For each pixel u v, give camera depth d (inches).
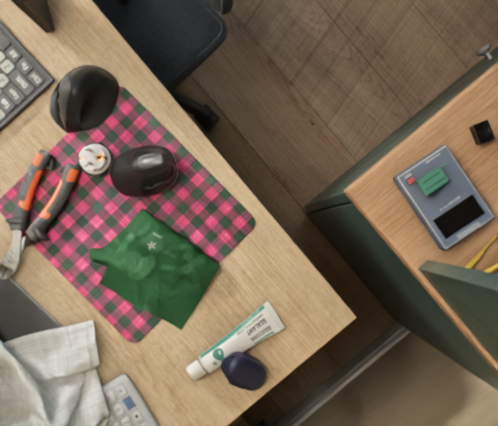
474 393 41.30
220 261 36.08
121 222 36.11
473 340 31.44
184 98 62.06
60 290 36.10
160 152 33.30
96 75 34.96
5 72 35.80
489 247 31.48
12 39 35.95
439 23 65.81
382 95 65.65
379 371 57.74
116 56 36.39
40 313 35.56
